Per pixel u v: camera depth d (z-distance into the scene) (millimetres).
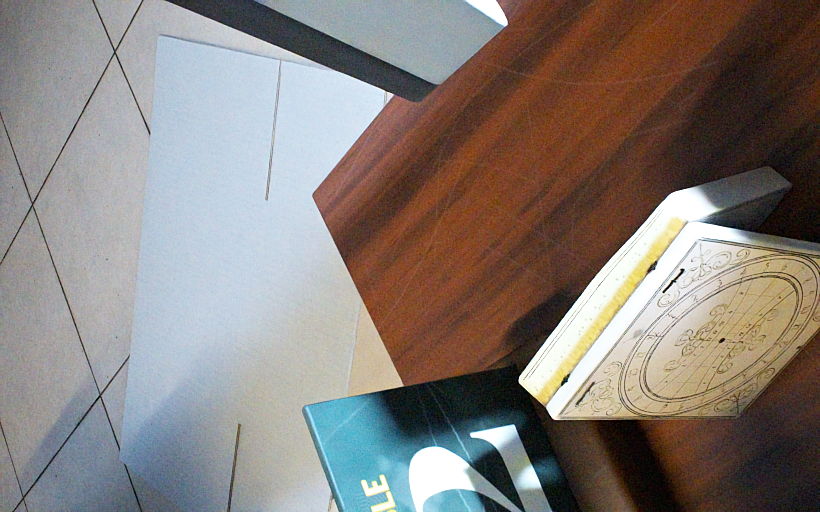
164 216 1933
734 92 287
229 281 1784
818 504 274
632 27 310
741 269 231
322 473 1618
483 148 356
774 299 247
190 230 1869
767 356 267
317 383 1617
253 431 1750
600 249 322
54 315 2307
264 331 1715
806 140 273
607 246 320
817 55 270
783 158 277
